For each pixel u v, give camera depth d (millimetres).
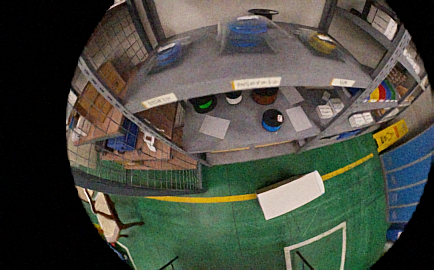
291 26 420
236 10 382
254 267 650
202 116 734
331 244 702
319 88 984
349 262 464
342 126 814
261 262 683
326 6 327
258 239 819
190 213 912
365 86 301
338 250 634
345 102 491
